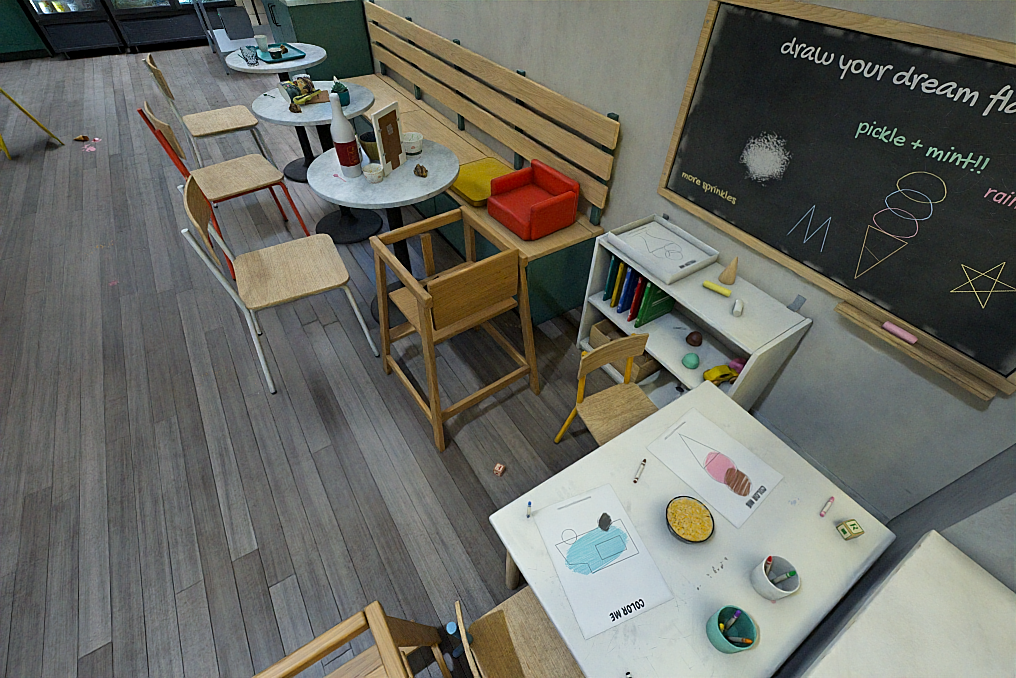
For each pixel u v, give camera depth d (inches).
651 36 58.90
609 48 65.29
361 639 51.53
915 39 37.21
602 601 37.13
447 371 79.56
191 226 110.09
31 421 70.80
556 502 42.99
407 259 82.58
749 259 59.47
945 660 31.25
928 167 39.93
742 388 56.46
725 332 53.22
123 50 213.67
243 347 82.60
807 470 45.85
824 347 55.49
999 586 34.64
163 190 122.07
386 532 59.94
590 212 83.23
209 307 89.93
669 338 68.08
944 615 33.18
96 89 175.91
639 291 66.09
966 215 39.04
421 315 53.06
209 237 102.19
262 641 51.21
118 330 85.00
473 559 57.79
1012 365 40.34
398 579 55.98
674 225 65.86
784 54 45.95
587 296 74.47
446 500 63.16
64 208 114.72
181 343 83.00
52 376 77.08
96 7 205.91
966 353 42.83
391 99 124.15
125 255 101.40
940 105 37.75
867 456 56.27
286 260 72.05
